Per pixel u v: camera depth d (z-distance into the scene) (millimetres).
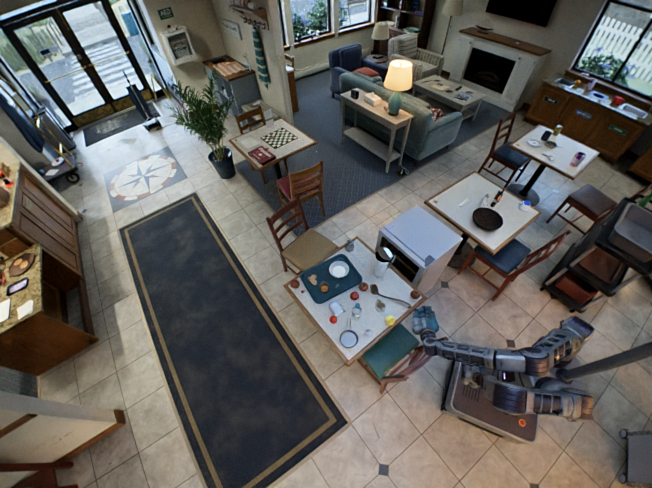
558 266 2613
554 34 3792
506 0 3989
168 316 2737
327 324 1827
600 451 1808
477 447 1927
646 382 2041
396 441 1998
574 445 1857
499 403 960
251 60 4110
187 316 2726
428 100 4767
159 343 2571
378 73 4679
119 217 3670
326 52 5918
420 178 3734
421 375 2268
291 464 1952
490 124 4465
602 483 1688
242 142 3201
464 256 2905
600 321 2398
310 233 2647
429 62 5088
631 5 2954
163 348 2539
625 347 2233
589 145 3809
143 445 2059
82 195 4039
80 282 2944
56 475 1923
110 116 5640
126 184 4105
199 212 3610
